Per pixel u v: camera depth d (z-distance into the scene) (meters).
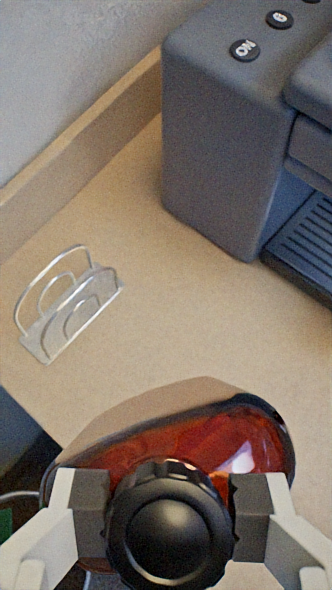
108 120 0.708
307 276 0.642
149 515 0.132
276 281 0.676
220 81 0.473
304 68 0.412
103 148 0.742
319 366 0.630
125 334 0.678
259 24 0.481
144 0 0.655
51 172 0.687
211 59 0.473
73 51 0.624
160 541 0.130
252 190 0.557
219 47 0.476
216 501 0.131
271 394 0.626
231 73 0.465
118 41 0.672
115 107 0.702
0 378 0.681
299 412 0.615
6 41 0.542
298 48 0.465
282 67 0.459
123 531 0.133
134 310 0.688
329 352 0.634
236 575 0.563
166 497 0.132
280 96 0.448
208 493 0.131
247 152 0.517
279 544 0.131
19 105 0.616
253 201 0.570
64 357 0.679
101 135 0.719
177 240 0.716
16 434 1.333
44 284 0.721
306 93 0.413
